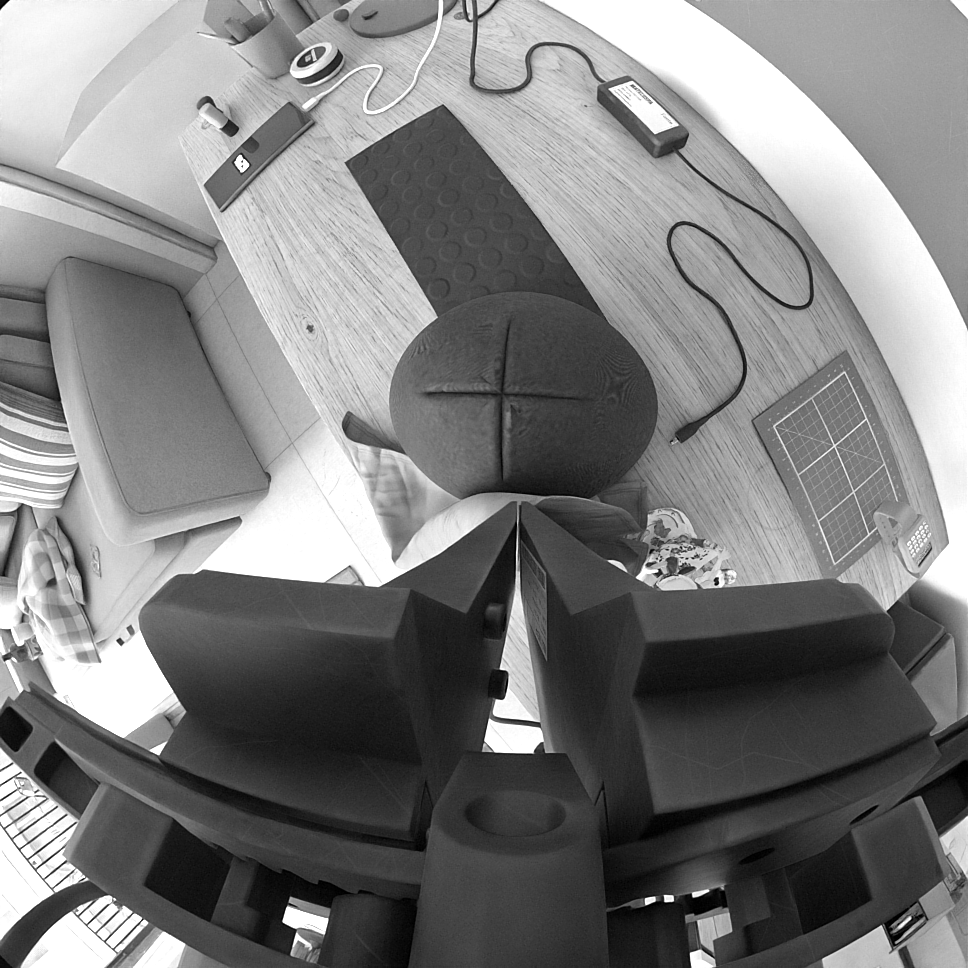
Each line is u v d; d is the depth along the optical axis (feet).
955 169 0.322
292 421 3.982
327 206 1.228
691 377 1.121
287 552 4.136
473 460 0.848
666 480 1.161
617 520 0.994
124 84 0.959
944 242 0.491
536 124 1.096
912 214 0.538
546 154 1.106
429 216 1.175
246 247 1.289
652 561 0.917
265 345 3.957
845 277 0.972
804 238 1.004
